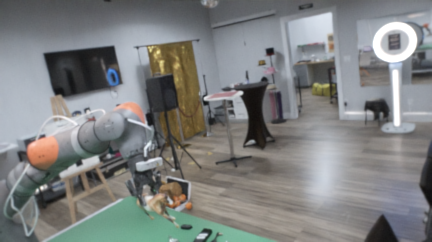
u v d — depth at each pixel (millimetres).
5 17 4157
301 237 2673
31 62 4416
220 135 6342
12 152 4248
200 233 1467
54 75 4587
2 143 4118
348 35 5522
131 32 5722
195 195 3826
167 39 6405
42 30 4523
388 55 4672
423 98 5035
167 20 6395
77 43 4935
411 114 5200
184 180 3955
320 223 2825
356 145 4562
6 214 1290
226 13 7078
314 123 6072
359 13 5306
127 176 4871
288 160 4439
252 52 6920
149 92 4030
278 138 5517
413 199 2944
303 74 10176
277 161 4471
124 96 5631
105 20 5308
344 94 5858
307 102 8101
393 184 3282
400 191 3123
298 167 4140
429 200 1722
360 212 2885
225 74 7586
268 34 6543
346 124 5660
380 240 1381
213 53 7552
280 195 3471
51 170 1274
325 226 2768
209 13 7388
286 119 6734
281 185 3708
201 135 6485
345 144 4678
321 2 5665
